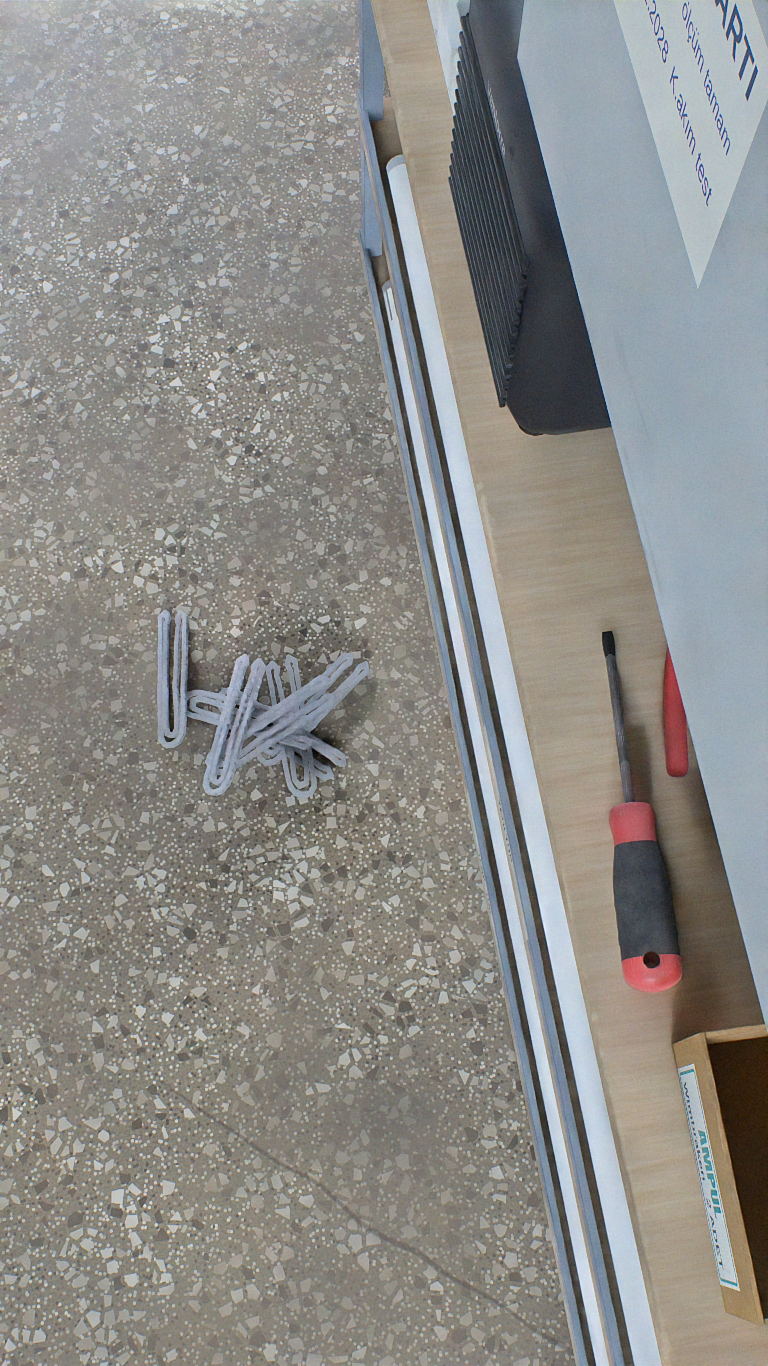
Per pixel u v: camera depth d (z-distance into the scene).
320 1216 1.296
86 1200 1.300
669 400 0.428
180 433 1.586
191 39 1.788
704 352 0.388
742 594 0.388
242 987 1.369
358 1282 1.276
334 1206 1.299
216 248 1.675
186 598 1.514
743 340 0.356
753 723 0.395
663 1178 0.716
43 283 1.657
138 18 1.800
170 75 1.767
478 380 0.883
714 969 0.754
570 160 0.502
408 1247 1.286
